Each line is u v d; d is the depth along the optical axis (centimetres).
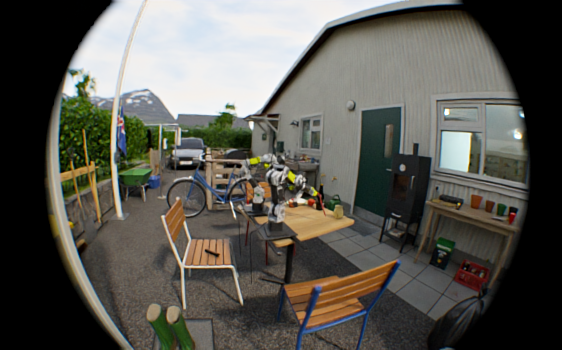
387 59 256.3
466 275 112.2
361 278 60.6
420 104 214.6
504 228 82.1
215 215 307.1
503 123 236.1
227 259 119.1
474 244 136.5
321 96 447.7
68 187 170.0
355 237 255.2
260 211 136.1
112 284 96.6
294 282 153.2
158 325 59.6
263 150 892.7
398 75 241.8
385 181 282.1
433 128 197.0
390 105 263.4
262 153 908.3
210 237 229.0
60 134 119.5
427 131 208.0
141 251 161.0
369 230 277.8
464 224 154.4
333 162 414.6
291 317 113.7
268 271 172.9
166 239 201.2
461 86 149.9
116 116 203.6
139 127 434.6
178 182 257.5
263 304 126.1
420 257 184.1
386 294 131.8
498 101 105.8
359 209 336.5
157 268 142.5
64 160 131.6
